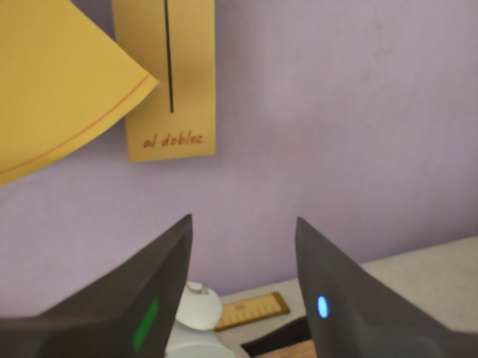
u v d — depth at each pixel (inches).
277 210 19.35
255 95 16.43
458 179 23.55
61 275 16.46
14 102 10.81
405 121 20.11
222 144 16.78
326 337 3.63
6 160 11.33
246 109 16.53
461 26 18.98
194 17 12.98
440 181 23.01
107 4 13.10
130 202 16.28
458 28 18.96
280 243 20.30
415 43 18.38
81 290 3.12
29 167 11.64
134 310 3.06
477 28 19.40
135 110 13.49
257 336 16.80
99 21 13.22
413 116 20.17
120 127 14.90
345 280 3.35
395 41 17.92
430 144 21.46
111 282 3.25
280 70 16.39
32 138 11.35
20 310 16.41
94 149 14.87
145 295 3.27
